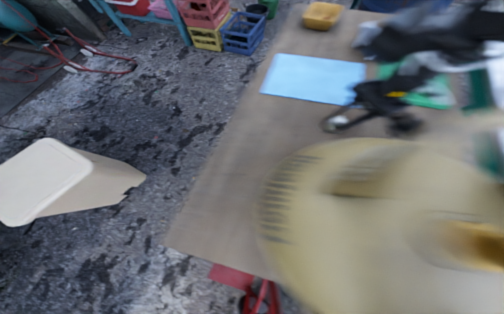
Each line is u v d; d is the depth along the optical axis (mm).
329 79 456
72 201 869
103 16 1938
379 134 390
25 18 1493
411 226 55
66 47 1930
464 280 106
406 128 394
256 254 299
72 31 1895
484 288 105
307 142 385
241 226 317
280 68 475
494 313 102
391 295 52
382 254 57
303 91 441
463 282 106
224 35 1819
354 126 400
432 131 391
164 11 1624
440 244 108
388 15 570
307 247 133
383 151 118
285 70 472
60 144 857
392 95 280
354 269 117
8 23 1508
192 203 335
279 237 152
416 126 396
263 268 290
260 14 1764
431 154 65
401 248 53
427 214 55
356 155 161
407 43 222
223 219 323
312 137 390
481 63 210
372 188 85
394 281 52
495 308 102
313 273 128
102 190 993
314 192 148
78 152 900
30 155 828
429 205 57
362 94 302
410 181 62
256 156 373
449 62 215
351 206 131
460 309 103
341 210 132
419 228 54
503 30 169
